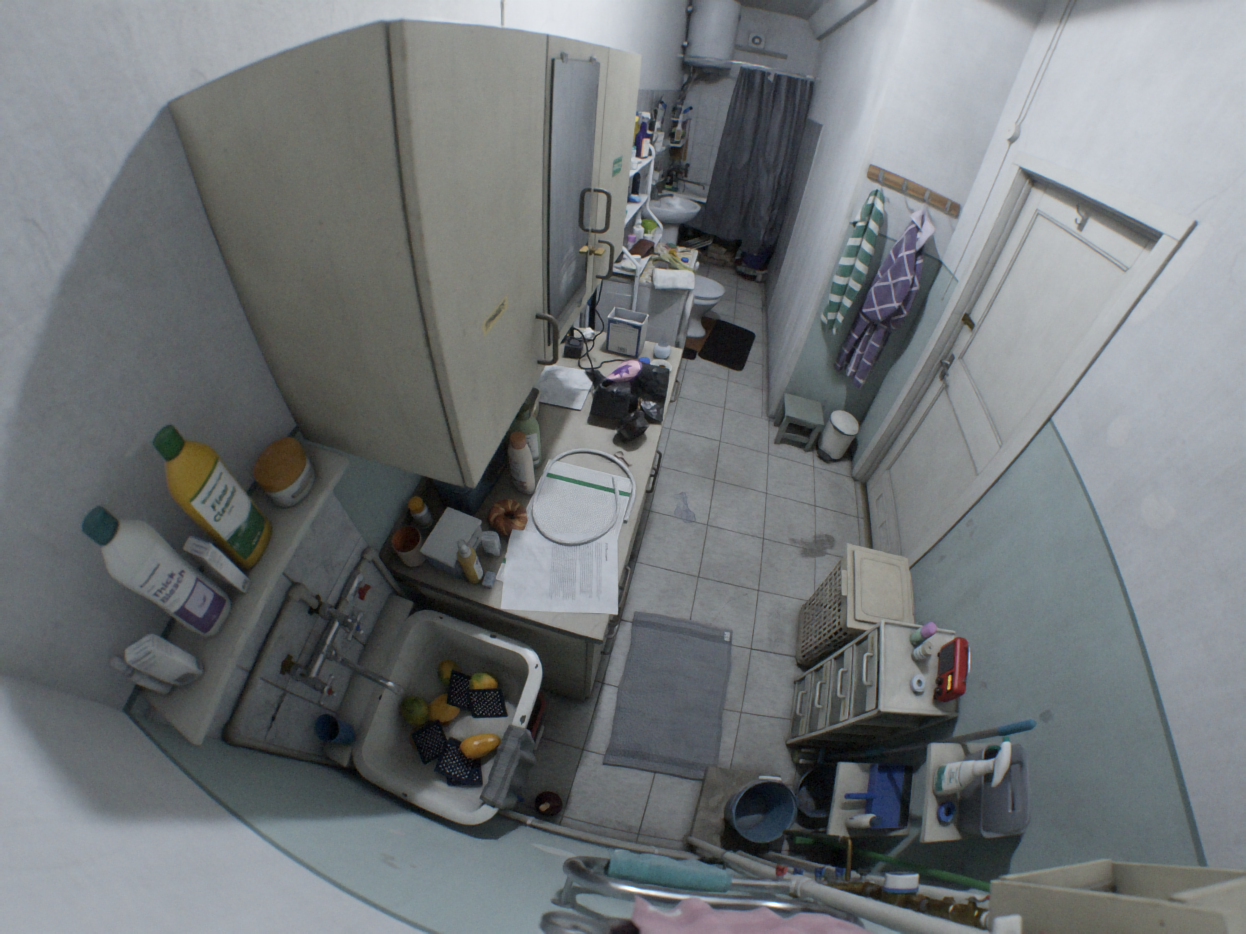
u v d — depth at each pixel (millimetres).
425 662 1125
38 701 183
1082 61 560
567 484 1269
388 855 434
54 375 210
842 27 1771
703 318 3502
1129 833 341
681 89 3035
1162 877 156
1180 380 460
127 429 315
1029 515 976
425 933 258
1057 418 892
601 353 1656
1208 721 292
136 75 172
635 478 1305
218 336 430
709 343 3264
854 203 1646
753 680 1798
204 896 145
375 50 201
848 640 1517
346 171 292
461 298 458
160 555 324
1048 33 649
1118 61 450
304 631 746
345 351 484
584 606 1053
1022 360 1165
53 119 128
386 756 919
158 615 385
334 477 615
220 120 238
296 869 260
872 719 1190
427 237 353
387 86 227
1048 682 716
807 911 379
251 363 511
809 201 2566
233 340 461
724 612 1998
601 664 1812
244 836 258
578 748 1580
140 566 295
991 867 601
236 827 265
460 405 536
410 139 268
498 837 875
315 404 590
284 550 524
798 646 1868
